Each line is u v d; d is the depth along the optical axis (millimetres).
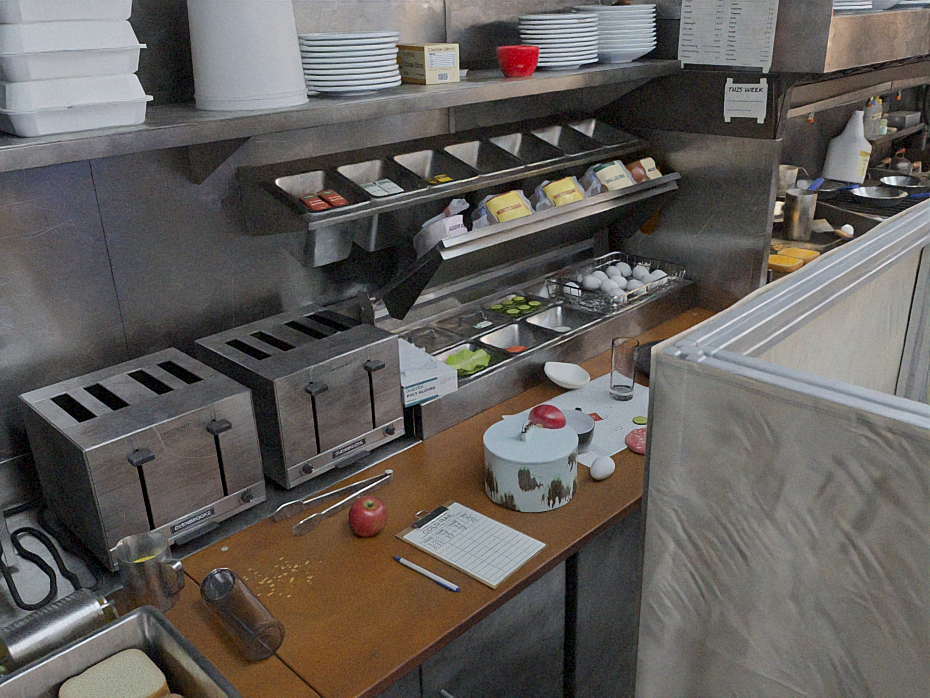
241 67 1453
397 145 2029
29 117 1214
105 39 1256
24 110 1198
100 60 1260
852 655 748
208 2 1423
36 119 1220
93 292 1610
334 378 1608
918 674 702
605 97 2449
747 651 825
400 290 1914
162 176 1648
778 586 778
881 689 734
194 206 1712
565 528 1483
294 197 1806
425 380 1765
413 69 1857
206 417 1427
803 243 2956
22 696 1065
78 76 1251
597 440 1772
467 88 1745
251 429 1500
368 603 1313
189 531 1460
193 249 1735
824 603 752
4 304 1501
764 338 883
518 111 2323
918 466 653
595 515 1517
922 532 666
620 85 2400
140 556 1341
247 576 1385
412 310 2161
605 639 1689
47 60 1207
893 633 710
